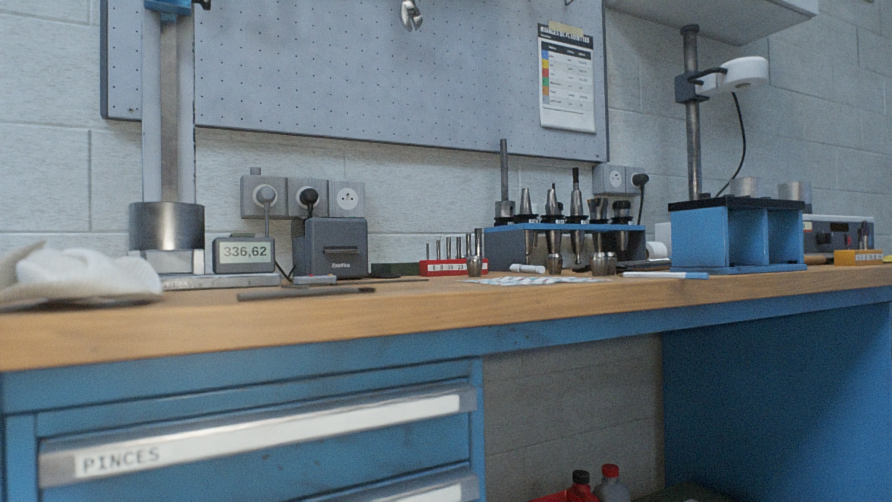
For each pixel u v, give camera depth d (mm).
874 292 1051
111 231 964
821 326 1200
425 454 559
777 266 842
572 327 663
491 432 1351
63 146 931
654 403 1644
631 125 1624
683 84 1566
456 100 1289
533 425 1415
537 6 1419
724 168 1845
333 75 1142
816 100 2159
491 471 1348
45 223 916
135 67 961
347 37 1159
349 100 1158
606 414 1545
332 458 511
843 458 1160
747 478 1366
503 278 798
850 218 1394
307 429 470
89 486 416
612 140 1583
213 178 1049
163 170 826
